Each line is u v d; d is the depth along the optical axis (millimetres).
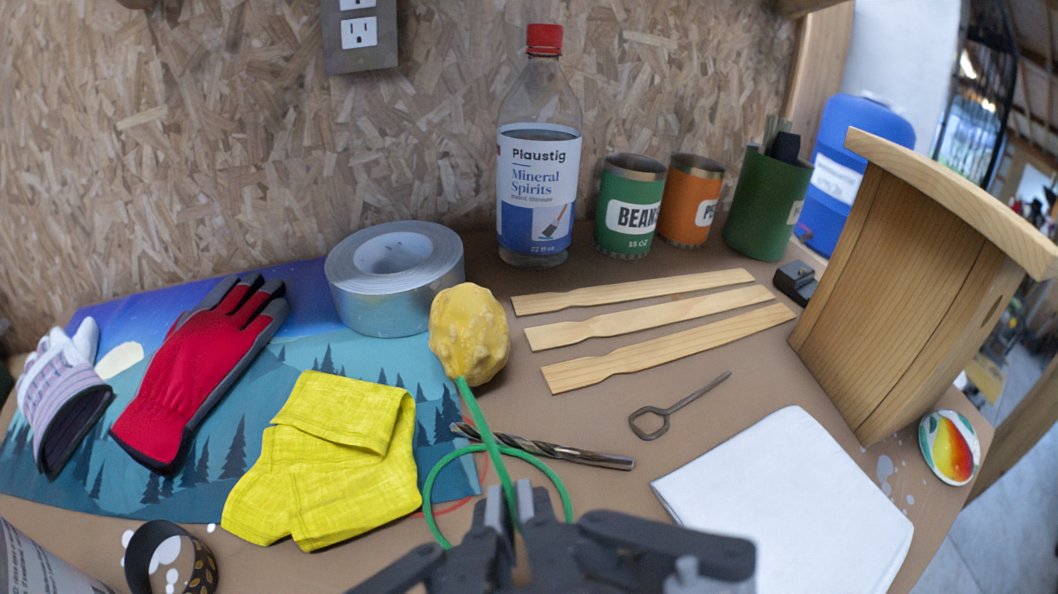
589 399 279
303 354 290
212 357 242
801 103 1384
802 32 434
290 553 162
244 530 161
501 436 241
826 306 281
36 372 158
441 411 260
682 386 290
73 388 169
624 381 294
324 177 395
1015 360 1369
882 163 186
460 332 250
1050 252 67
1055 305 1232
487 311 258
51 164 203
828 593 134
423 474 219
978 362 963
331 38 275
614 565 101
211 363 237
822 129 1289
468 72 380
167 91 257
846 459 211
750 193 438
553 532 104
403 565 95
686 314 360
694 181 421
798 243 1519
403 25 326
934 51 871
